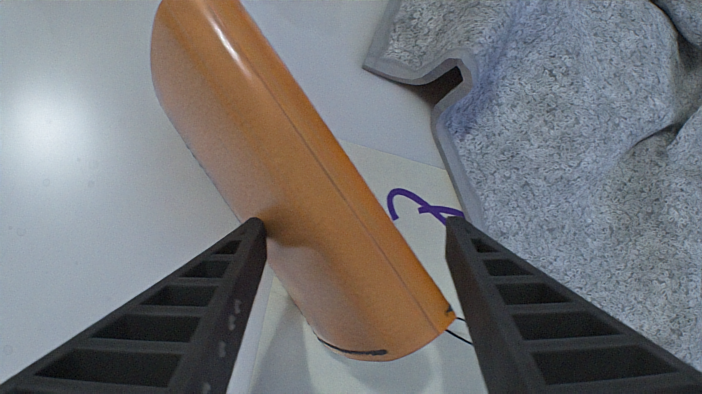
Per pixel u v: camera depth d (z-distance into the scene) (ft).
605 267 0.741
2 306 0.546
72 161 0.595
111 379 0.270
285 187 0.391
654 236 0.724
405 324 0.384
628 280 0.732
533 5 0.673
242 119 0.389
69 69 0.610
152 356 0.263
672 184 0.720
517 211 0.721
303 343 0.631
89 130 0.606
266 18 0.690
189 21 0.384
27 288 0.558
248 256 0.387
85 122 0.607
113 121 0.616
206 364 0.269
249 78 0.382
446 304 0.394
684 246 0.696
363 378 0.643
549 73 0.720
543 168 0.722
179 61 0.410
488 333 0.308
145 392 0.230
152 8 0.651
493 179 0.716
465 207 0.701
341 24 0.717
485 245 0.403
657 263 0.717
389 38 0.714
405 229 0.689
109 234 0.594
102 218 0.595
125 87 0.626
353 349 0.451
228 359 0.317
